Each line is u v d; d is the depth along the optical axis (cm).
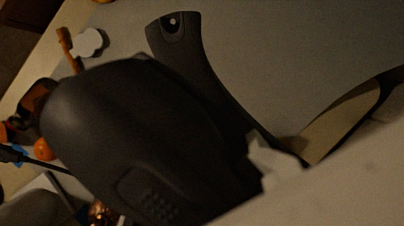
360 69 40.9
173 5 51.1
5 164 61.7
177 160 9.6
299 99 49.3
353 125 49.2
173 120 9.7
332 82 45.3
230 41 50.0
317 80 46.5
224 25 49.2
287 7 41.3
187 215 9.9
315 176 6.3
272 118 51.2
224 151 10.7
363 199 5.1
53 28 55.9
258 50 48.6
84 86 9.6
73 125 9.5
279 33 45.2
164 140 9.6
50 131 10.1
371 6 30.4
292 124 50.7
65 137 9.8
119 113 9.4
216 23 49.6
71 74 56.4
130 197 10.0
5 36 140.9
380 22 31.7
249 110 51.7
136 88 9.8
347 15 35.1
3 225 46.6
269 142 19.4
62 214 59.2
